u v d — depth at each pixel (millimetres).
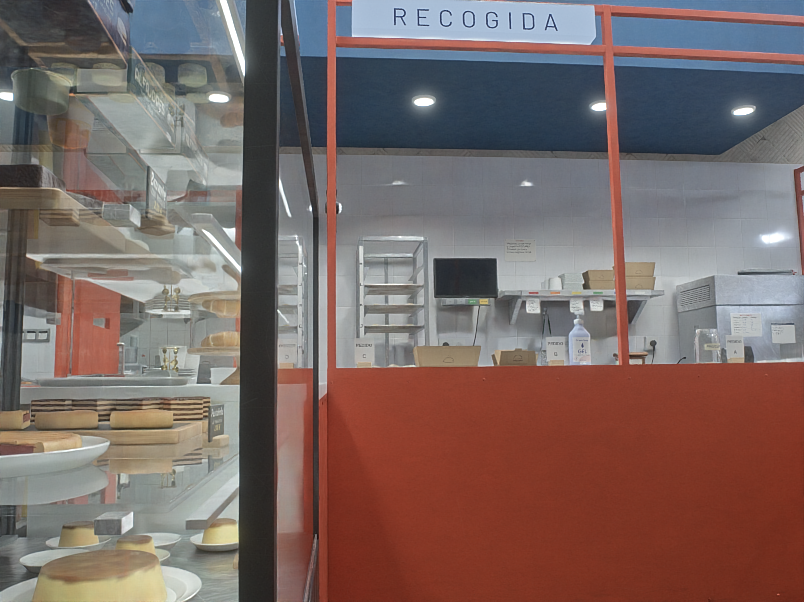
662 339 4541
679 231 4634
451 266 4268
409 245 4466
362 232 4450
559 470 2401
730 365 2496
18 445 690
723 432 2466
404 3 2481
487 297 4272
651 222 4624
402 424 2373
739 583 2411
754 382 2497
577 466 2408
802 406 2503
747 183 4716
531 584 2350
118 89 931
